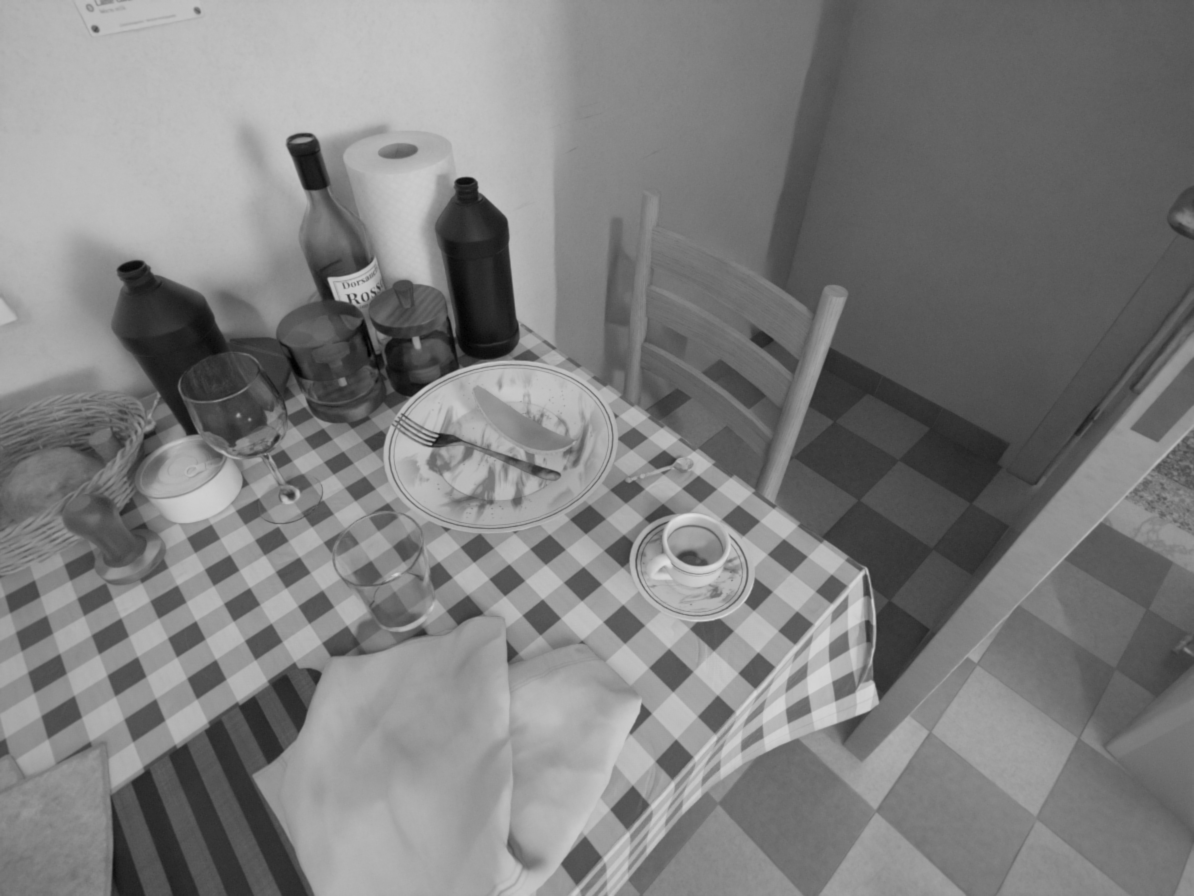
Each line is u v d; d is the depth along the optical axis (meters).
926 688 0.942
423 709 0.511
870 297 1.731
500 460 0.692
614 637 0.565
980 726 1.236
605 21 0.974
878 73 1.433
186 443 0.674
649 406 1.741
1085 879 1.065
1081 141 1.224
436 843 0.432
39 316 0.684
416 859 0.433
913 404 1.792
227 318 0.823
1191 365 0.504
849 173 1.600
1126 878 1.066
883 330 1.752
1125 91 1.142
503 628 0.558
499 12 0.852
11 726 0.516
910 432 1.780
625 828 0.463
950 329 1.608
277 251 0.821
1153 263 1.235
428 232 0.749
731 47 1.196
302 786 0.461
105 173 0.657
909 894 1.053
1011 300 1.464
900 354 1.750
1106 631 1.369
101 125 0.634
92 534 0.564
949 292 1.562
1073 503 0.633
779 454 0.913
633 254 1.331
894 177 1.522
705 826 1.123
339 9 0.722
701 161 1.319
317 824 0.443
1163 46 1.078
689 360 1.756
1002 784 1.165
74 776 0.488
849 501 1.615
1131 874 1.070
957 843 1.102
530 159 1.017
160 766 0.493
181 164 0.698
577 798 0.464
